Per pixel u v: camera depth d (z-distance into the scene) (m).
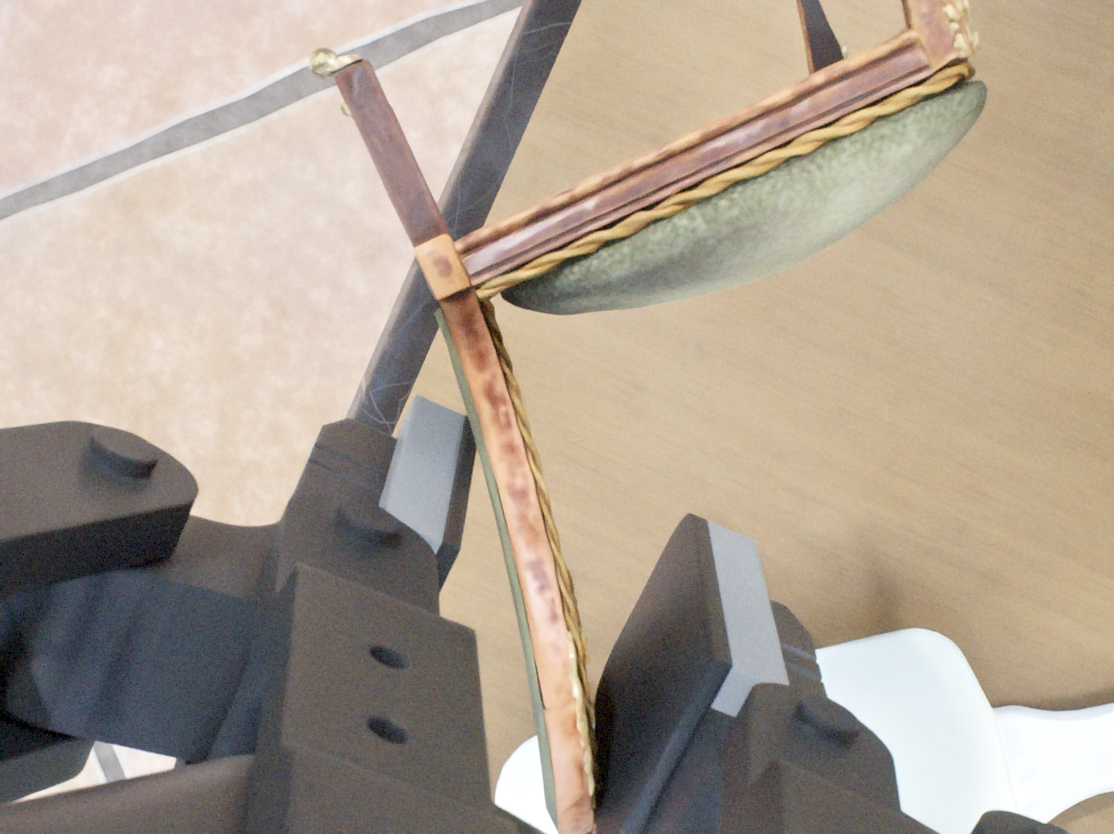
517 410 0.169
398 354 0.362
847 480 0.345
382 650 0.117
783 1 0.337
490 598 0.364
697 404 0.350
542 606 0.165
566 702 0.163
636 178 0.155
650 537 0.355
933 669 0.328
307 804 0.092
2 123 1.141
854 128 0.153
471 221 0.355
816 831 0.118
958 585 0.343
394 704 0.111
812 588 0.349
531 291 0.161
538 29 0.348
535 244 0.156
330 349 1.112
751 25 0.339
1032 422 0.336
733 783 0.138
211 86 1.108
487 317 0.166
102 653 0.138
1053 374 0.334
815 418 0.345
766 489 0.349
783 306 0.344
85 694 0.139
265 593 0.136
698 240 0.155
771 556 0.350
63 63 1.127
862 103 0.153
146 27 1.113
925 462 0.341
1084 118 0.328
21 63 1.134
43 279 1.148
